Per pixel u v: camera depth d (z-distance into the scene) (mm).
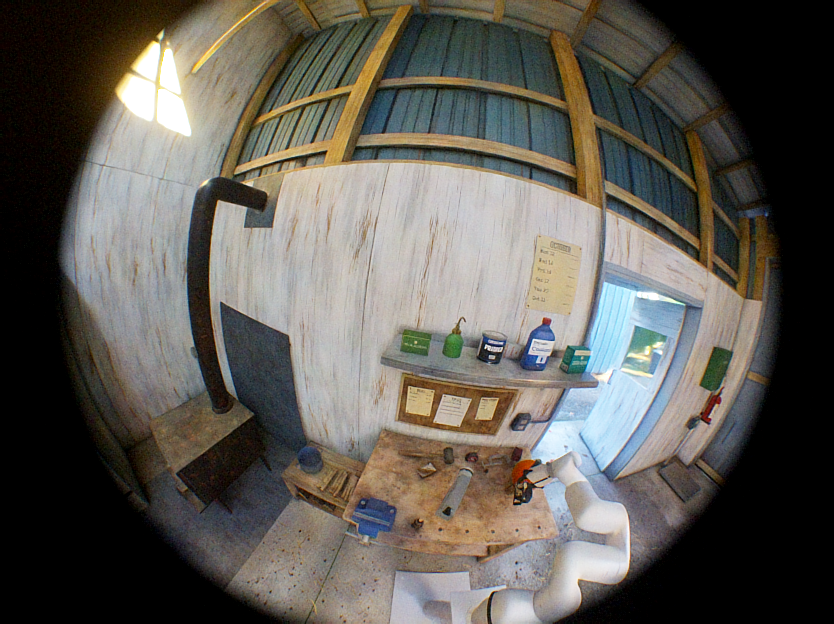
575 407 2266
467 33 732
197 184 884
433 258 865
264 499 607
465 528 396
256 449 794
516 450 819
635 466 726
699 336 548
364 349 964
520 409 873
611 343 3064
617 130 651
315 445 1038
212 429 552
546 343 642
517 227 793
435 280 874
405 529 388
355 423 1046
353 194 890
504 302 837
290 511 615
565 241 758
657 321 1014
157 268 683
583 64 598
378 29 822
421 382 930
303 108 1042
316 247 949
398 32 723
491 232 814
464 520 436
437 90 890
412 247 874
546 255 780
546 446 1567
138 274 511
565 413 2156
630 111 598
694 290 553
